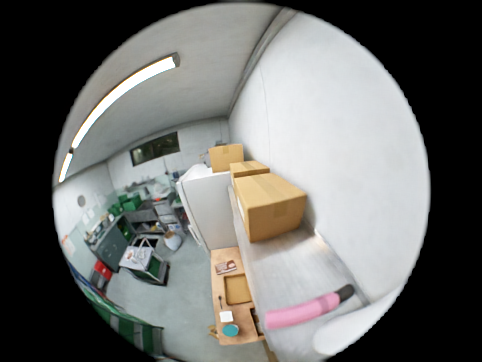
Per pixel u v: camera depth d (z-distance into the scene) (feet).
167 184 7.867
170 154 6.991
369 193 0.383
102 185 4.523
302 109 0.831
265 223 1.022
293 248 0.962
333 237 0.743
